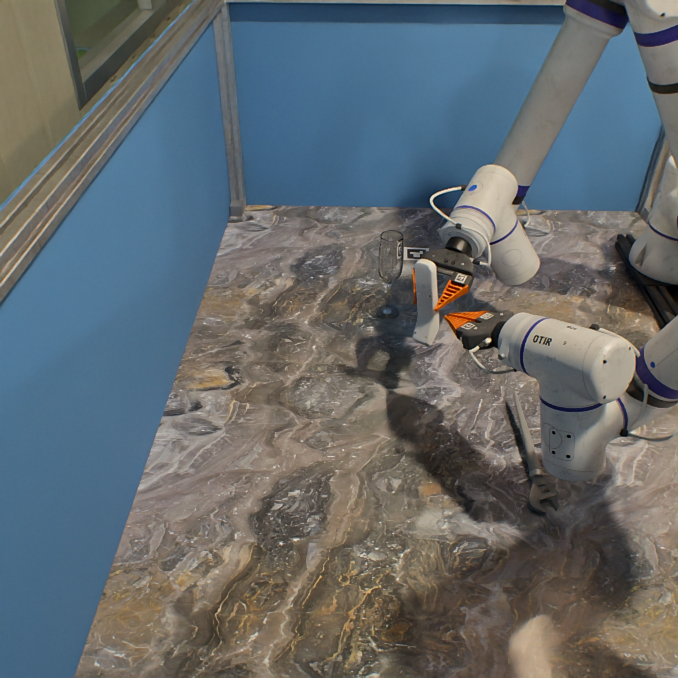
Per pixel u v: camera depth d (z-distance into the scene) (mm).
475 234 1341
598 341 971
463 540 1146
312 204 2124
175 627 1022
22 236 705
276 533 1156
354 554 1124
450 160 2020
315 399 1422
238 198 2086
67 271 911
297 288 1756
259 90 1913
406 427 1357
